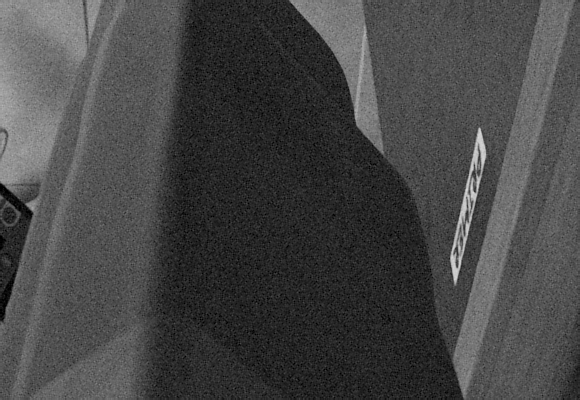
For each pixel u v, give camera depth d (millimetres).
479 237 632
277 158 69
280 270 57
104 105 70
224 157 59
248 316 50
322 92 86
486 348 606
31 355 50
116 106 68
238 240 54
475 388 634
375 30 1144
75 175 64
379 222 78
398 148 966
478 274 606
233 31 75
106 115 68
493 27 601
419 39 857
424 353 69
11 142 1654
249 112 69
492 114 603
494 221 571
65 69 1556
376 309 66
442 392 67
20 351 54
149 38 73
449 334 715
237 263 52
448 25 736
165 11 76
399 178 90
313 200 69
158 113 62
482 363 616
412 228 84
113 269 51
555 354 613
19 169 1695
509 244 545
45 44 1523
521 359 615
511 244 544
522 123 515
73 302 51
